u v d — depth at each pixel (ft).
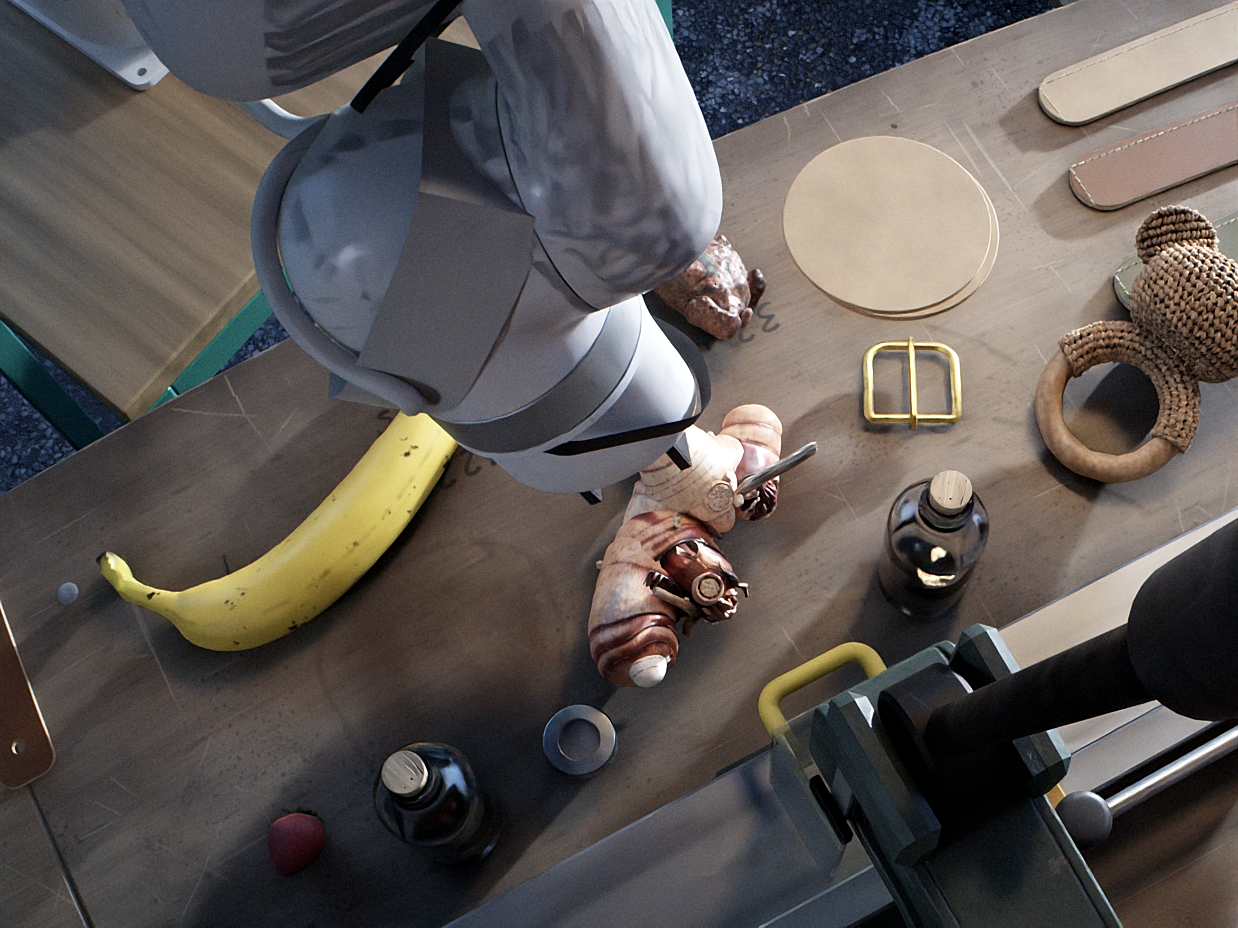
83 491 1.981
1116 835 2.094
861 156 2.186
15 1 2.092
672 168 1.226
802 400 2.136
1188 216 2.081
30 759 1.906
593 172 1.185
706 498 1.931
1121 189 2.246
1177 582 0.696
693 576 1.934
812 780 1.659
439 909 1.961
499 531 2.050
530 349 1.359
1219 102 2.311
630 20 1.148
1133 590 2.062
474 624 2.026
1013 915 1.490
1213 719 0.763
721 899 1.927
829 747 1.465
